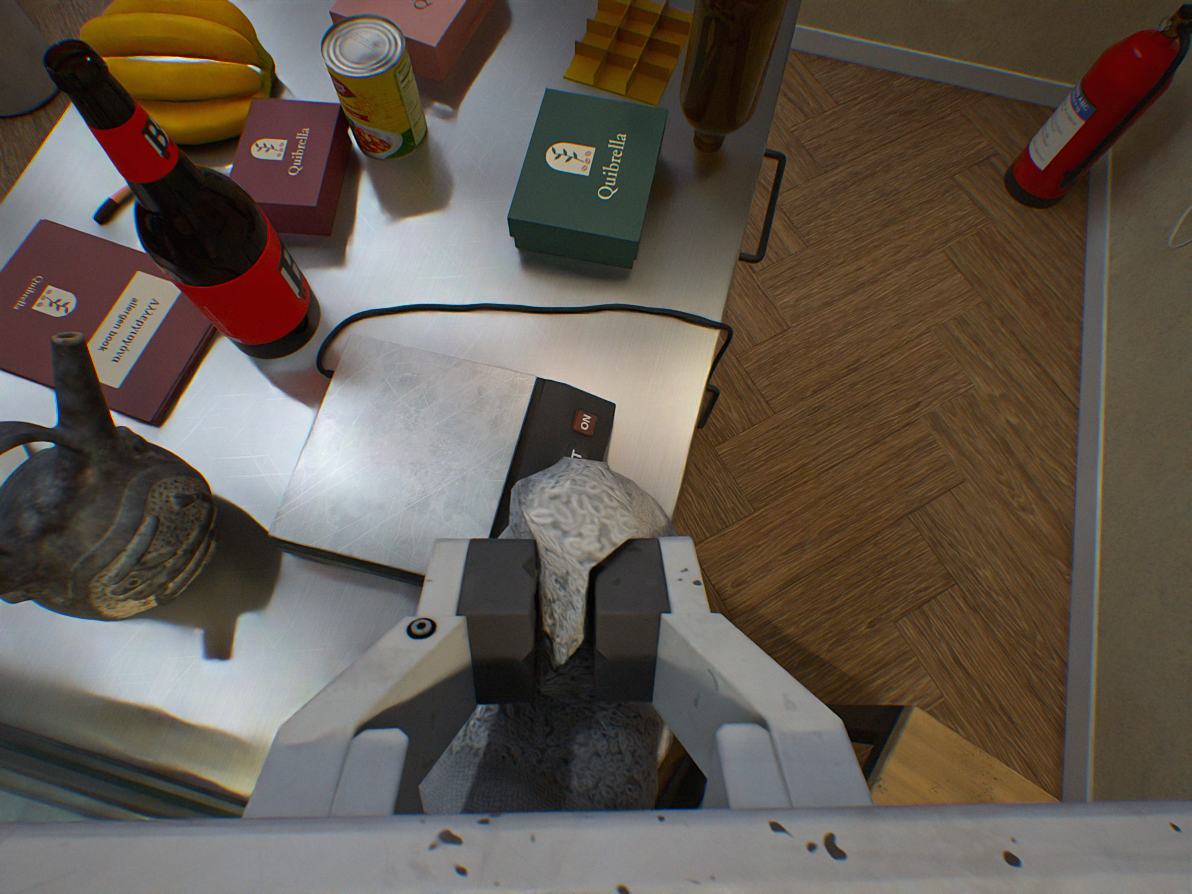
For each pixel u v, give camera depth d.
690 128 0.727
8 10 1.696
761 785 0.067
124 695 0.529
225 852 0.054
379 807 0.064
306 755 0.069
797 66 1.963
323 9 0.774
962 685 1.406
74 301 0.631
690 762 1.226
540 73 0.749
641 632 0.089
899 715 0.540
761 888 0.052
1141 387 1.445
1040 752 1.366
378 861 0.053
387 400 0.562
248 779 0.511
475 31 0.766
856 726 0.603
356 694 0.075
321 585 0.560
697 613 0.087
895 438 1.585
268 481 0.589
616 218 0.629
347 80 0.616
